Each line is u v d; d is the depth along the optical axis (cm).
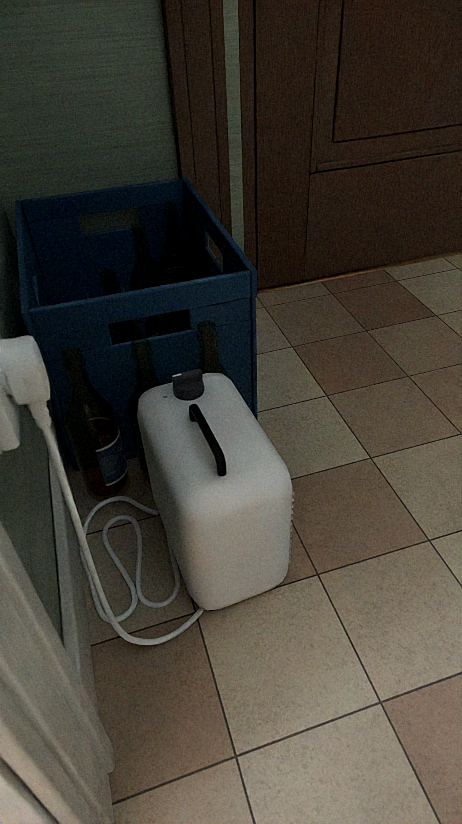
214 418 62.6
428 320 117.0
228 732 58.7
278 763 56.4
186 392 64.2
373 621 67.3
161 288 72.0
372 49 103.2
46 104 92.3
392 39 103.2
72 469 88.0
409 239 131.5
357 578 71.8
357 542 75.9
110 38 89.4
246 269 76.2
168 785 55.4
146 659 64.8
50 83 90.7
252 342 82.1
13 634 33.2
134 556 75.4
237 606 69.4
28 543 52.5
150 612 69.2
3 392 36.0
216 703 60.9
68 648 56.8
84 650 60.5
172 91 94.6
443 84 111.4
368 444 90.0
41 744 35.8
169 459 58.8
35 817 36.9
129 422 84.6
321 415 95.7
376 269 133.9
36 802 37.0
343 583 71.3
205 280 73.3
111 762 55.3
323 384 102.1
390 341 111.7
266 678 62.7
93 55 90.1
